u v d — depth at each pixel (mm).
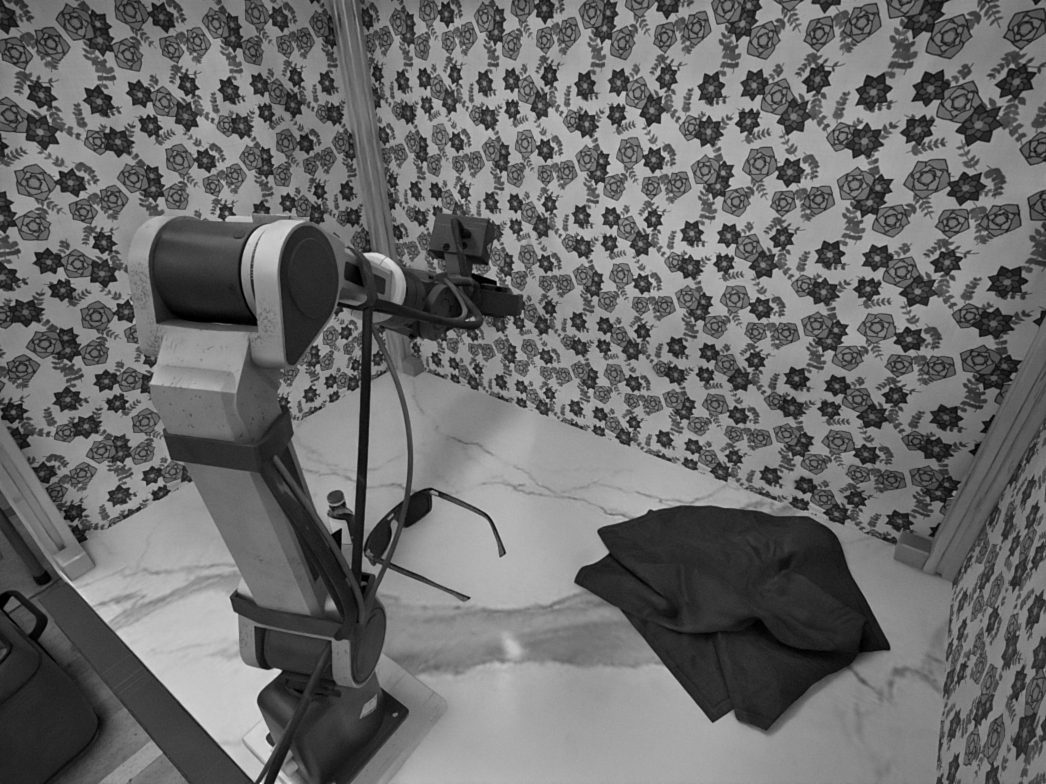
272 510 338
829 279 601
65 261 623
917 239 541
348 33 786
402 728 505
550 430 909
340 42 800
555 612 620
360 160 884
